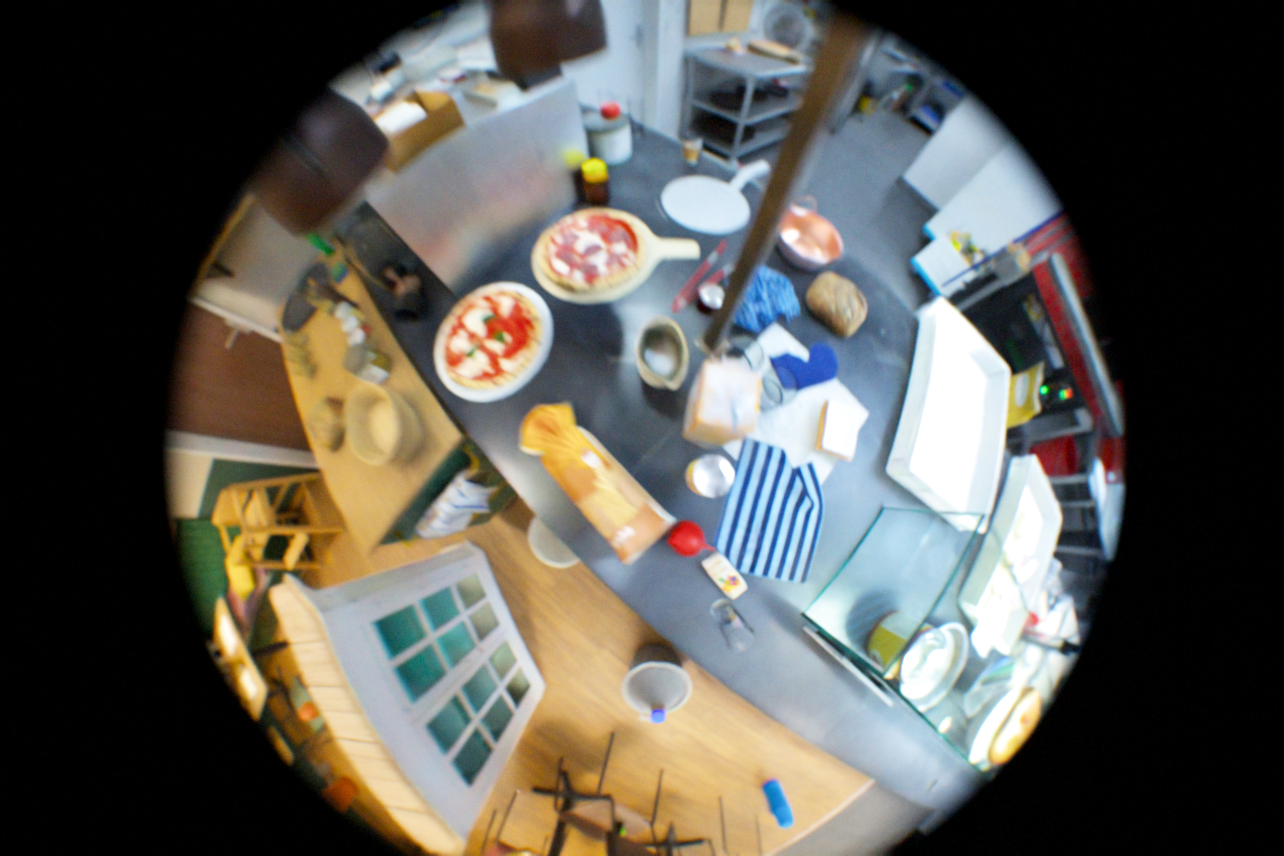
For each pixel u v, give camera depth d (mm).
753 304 693
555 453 544
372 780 403
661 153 786
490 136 406
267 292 670
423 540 1511
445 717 802
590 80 1073
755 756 1321
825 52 96
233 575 872
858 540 625
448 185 438
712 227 734
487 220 588
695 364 679
